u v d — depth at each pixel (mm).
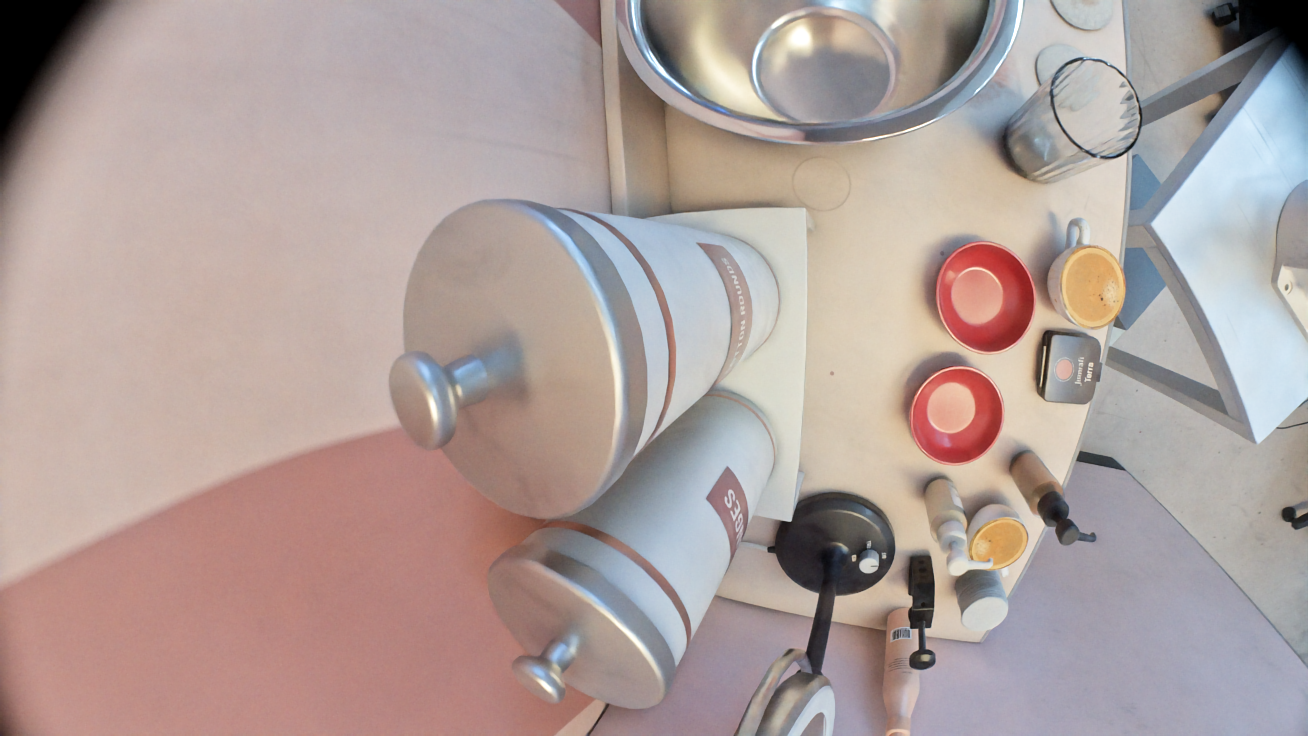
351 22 63
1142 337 557
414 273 95
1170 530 422
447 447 124
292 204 81
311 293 100
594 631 134
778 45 204
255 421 89
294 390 102
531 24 139
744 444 251
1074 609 367
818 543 392
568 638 144
